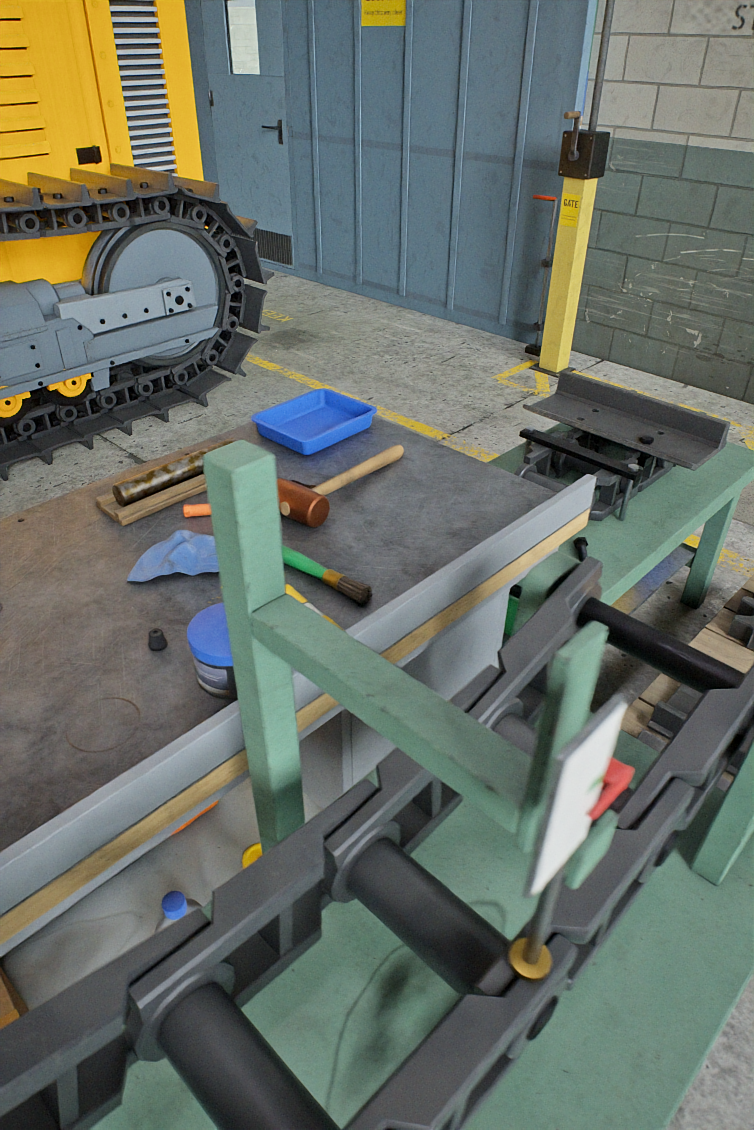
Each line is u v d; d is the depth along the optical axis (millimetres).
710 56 3275
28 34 2963
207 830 1564
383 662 557
